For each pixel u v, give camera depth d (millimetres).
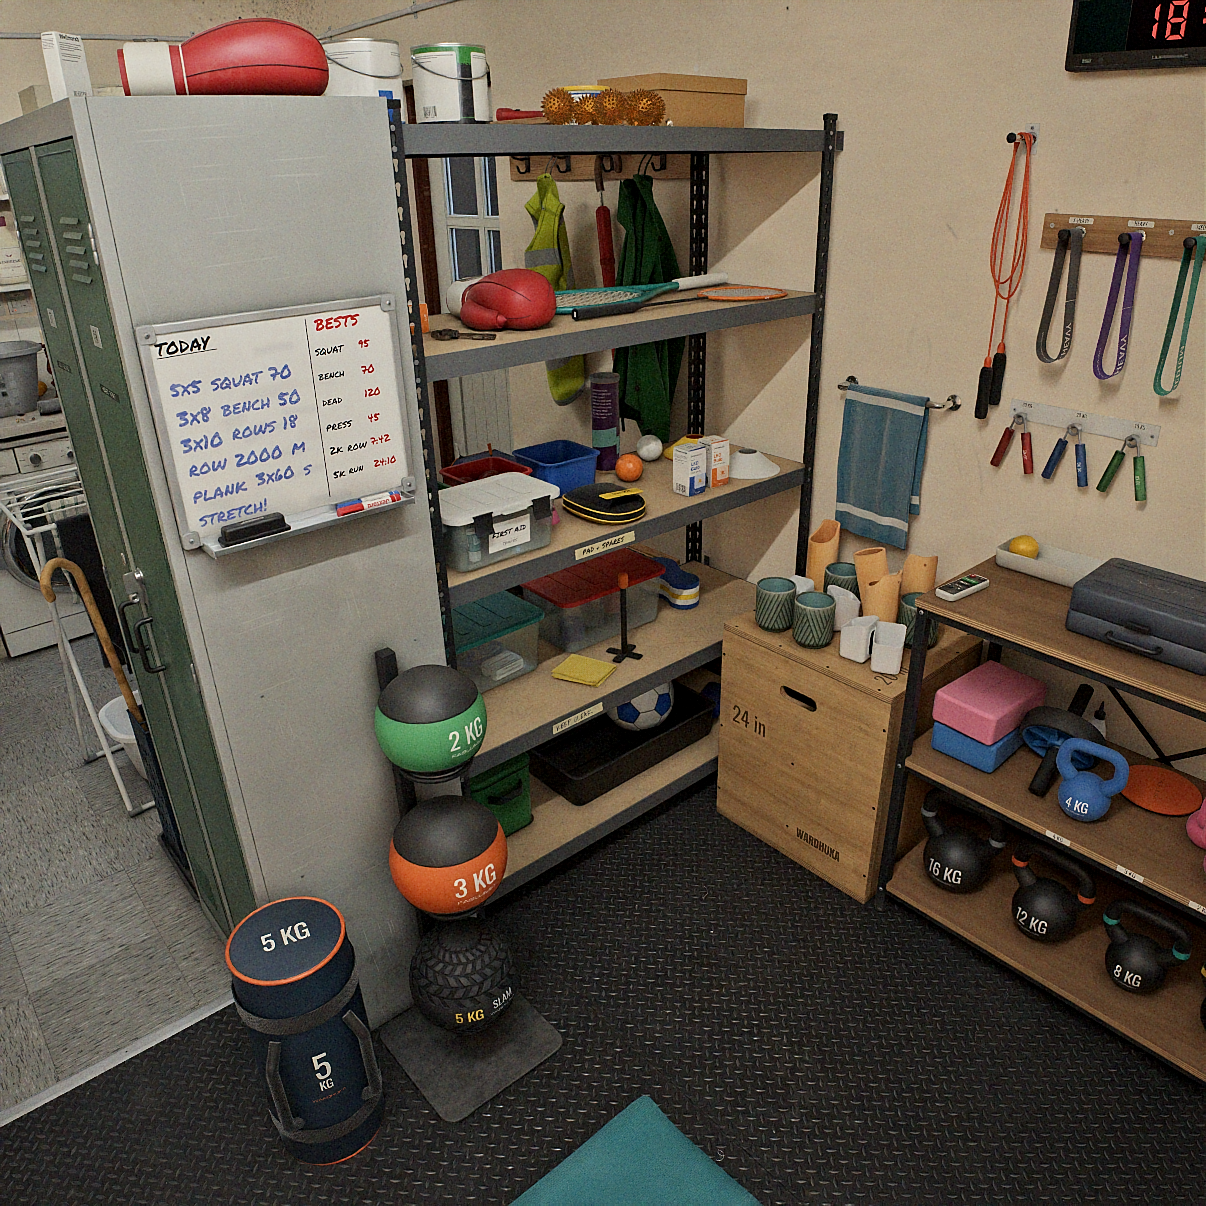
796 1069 1858
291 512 1462
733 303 2160
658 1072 1860
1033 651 1731
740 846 2485
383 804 1788
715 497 2277
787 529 2703
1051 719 1891
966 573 2002
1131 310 1784
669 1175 1654
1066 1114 1739
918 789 2272
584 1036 1944
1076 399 1953
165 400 1281
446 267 3996
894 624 2115
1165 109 1655
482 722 1547
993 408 2105
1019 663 2251
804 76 2207
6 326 3611
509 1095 1818
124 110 1140
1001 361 2025
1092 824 1820
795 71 2221
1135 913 1836
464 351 1675
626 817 2446
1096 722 2002
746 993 2038
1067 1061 1847
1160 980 1831
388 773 1772
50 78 1261
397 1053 1899
